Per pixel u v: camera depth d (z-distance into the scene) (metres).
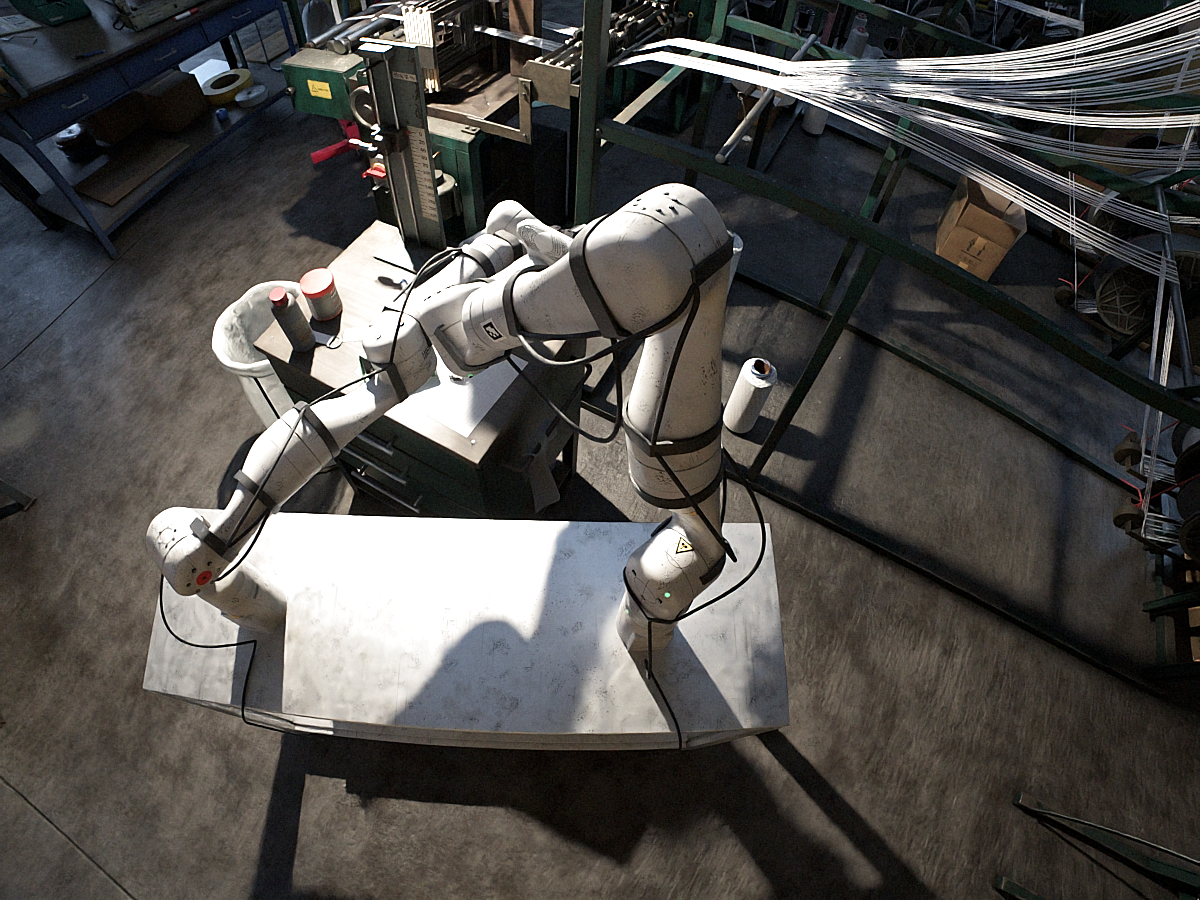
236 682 0.923
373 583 1.023
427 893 1.423
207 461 2.013
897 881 1.444
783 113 3.240
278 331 1.287
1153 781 1.568
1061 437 2.175
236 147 2.963
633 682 0.965
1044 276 2.738
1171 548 1.986
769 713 0.945
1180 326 1.028
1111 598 1.876
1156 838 1.494
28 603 1.707
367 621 0.992
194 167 2.886
